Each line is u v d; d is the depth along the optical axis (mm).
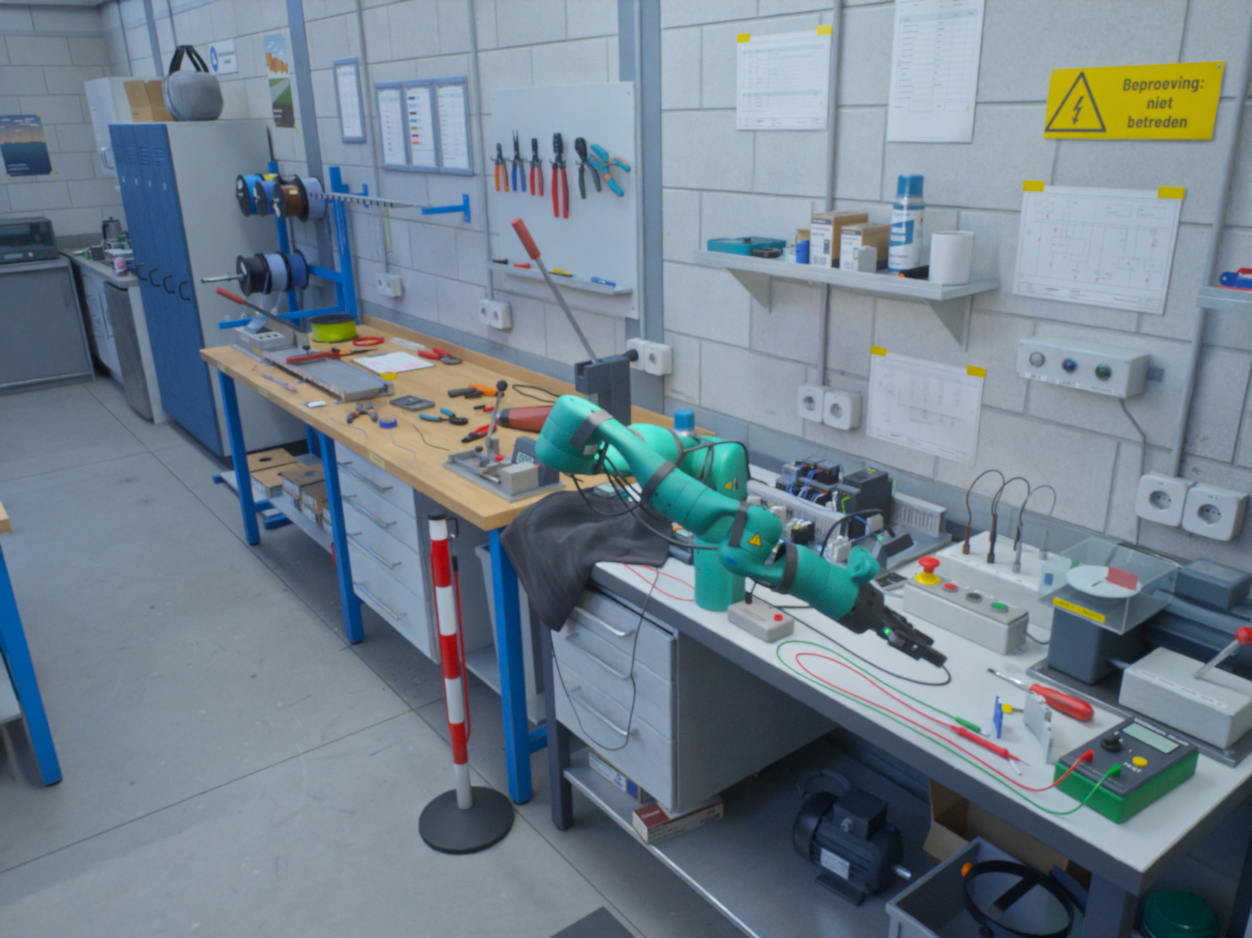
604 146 2896
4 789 2890
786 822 2378
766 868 2237
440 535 2389
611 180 2862
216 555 4398
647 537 2193
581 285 3022
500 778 2880
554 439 1482
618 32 2749
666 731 2111
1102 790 1333
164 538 4591
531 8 3054
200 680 3423
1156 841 1295
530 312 3470
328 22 4230
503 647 2592
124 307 6041
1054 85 1822
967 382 2118
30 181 7318
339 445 3275
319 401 3343
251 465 5126
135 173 5402
